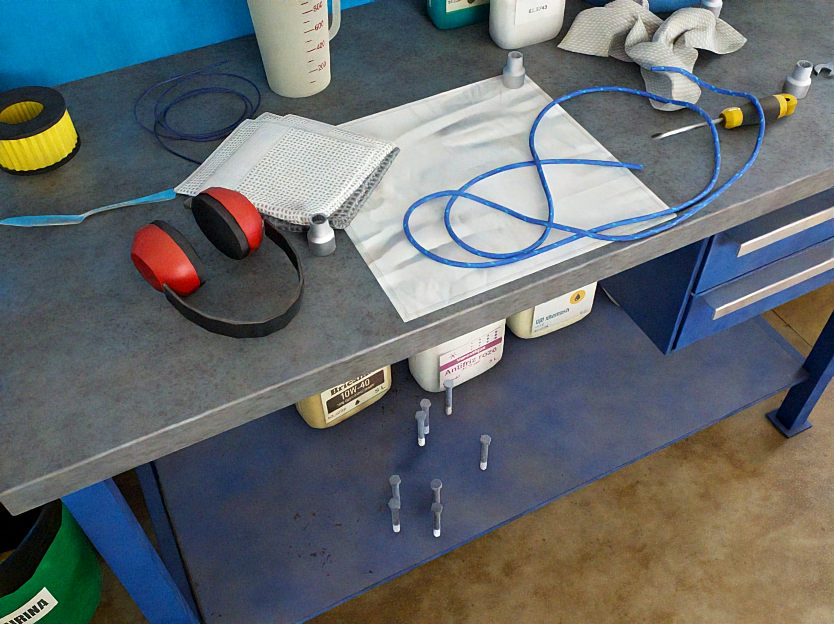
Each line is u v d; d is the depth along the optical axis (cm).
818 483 169.1
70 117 110.2
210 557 141.9
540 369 167.0
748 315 127.1
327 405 152.1
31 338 84.4
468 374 163.1
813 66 113.7
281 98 112.0
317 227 88.7
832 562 157.8
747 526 163.1
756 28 120.7
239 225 86.6
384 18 125.5
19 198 99.3
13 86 113.2
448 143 104.2
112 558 94.1
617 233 92.4
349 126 107.2
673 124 105.8
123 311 86.6
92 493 84.4
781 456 173.5
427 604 154.3
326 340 83.2
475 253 90.3
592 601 153.9
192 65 118.0
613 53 116.6
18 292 88.8
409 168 101.1
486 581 157.0
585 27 116.5
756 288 116.1
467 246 90.7
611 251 90.7
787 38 118.6
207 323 82.0
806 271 118.2
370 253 91.3
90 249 93.0
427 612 153.3
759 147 100.9
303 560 141.0
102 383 80.3
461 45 119.8
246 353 82.3
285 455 155.1
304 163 99.1
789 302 202.1
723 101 108.8
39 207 98.1
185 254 83.4
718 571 157.2
